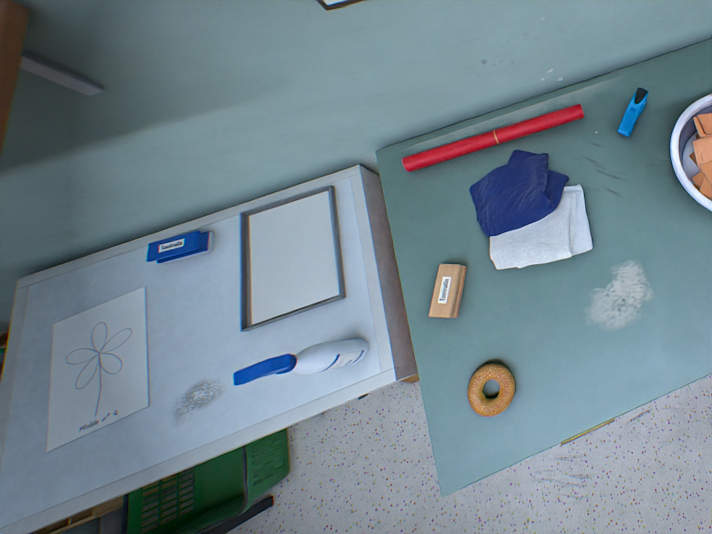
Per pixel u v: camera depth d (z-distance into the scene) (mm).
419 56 770
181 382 813
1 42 423
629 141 971
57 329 851
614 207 907
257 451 1381
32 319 861
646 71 1050
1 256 835
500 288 840
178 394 804
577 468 1493
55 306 871
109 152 699
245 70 654
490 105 1012
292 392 804
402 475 1489
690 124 905
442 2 679
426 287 842
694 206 906
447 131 985
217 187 897
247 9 566
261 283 883
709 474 1483
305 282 883
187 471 1498
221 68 634
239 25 583
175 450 768
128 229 913
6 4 441
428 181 934
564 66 980
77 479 751
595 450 1515
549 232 844
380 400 1584
